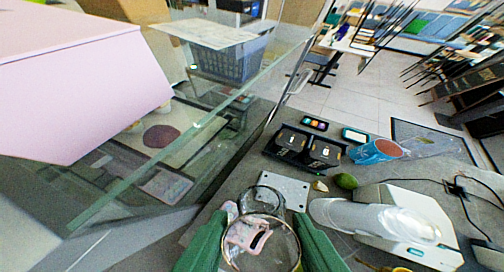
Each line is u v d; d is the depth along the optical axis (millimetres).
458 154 1712
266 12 3404
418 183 511
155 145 276
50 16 97
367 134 623
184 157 321
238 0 1952
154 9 370
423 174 536
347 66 3102
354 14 3401
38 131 81
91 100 96
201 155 527
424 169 551
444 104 2417
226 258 101
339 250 370
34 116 77
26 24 85
